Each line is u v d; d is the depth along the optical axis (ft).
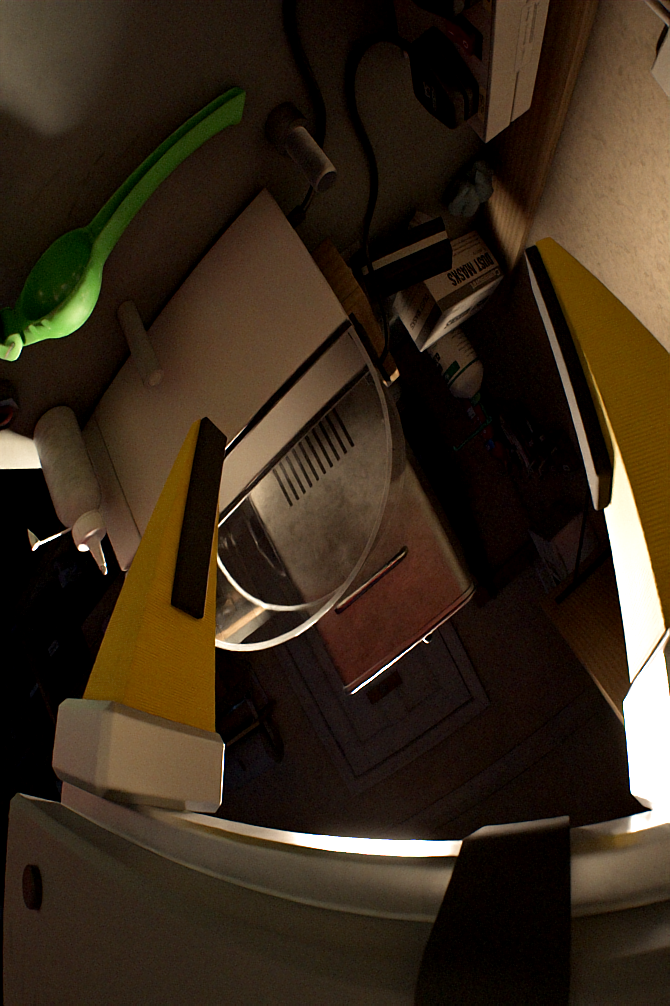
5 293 0.686
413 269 1.597
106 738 0.175
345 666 1.565
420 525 1.457
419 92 0.771
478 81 0.659
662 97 0.607
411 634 1.489
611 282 1.320
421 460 6.096
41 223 0.644
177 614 0.234
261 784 7.906
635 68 0.628
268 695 7.701
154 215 0.859
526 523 6.276
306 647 7.423
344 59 0.808
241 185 0.973
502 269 2.210
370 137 1.106
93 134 0.589
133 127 0.640
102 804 0.196
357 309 1.438
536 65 0.630
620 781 4.319
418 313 2.150
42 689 7.042
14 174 0.521
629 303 1.269
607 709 5.564
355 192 1.297
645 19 0.504
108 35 0.458
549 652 6.275
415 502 1.457
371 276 1.549
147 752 0.192
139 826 0.175
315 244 1.409
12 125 0.452
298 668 7.507
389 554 1.493
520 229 1.705
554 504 4.069
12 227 0.594
